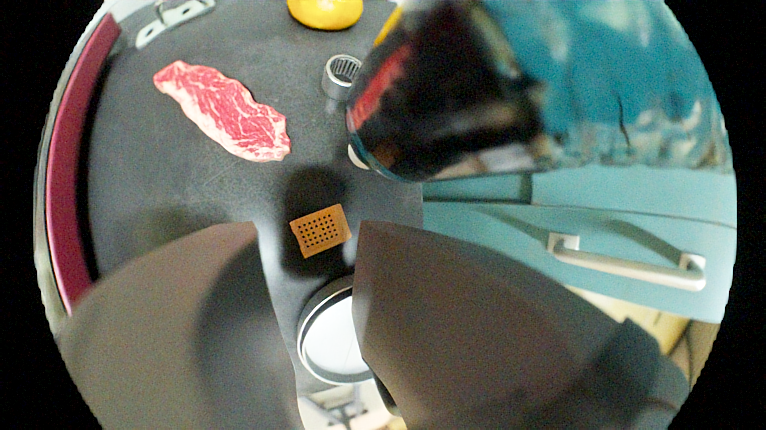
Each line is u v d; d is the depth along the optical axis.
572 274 0.108
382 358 0.057
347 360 0.124
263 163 0.099
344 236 0.126
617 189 0.068
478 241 0.221
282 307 0.111
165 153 0.060
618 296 0.062
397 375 0.050
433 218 0.304
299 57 0.097
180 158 0.067
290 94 0.100
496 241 0.194
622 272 0.050
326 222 0.124
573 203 0.108
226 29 0.060
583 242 0.100
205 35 0.051
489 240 0.204
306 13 0.076
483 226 0.212
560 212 0.121
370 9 0.114
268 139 0.090
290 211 0.111
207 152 0.078
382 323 0.054
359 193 0.134
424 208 0.325
